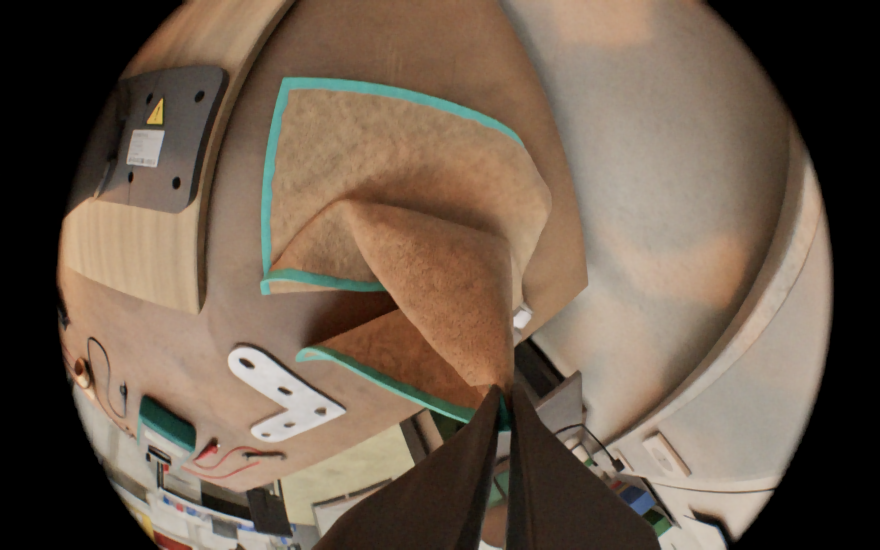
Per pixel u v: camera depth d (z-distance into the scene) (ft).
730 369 0.218
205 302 0.381
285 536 3.409
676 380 0.656
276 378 0.545
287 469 0.864
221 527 2.809
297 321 0.507
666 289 0.545
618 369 1.198
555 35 0.304
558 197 0.598
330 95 0.298
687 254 0.406
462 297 0.331
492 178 0.467
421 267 0.345
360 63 0.288
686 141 0.246
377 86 0.319
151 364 0.342
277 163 0.325
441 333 0.323
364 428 0.838
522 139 0.476
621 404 1.426
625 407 1.371
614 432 2.025
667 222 0.424
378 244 0.363
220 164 0.278
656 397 0.871
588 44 0.265
